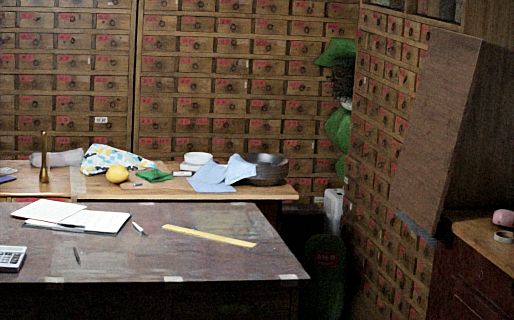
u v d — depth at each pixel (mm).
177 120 4765
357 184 4503
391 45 4066
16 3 4440
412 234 3808
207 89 4755
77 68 4573
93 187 3517
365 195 4393
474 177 3499
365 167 4408
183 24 4641
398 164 3664
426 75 3543
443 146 3298
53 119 4631
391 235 4060
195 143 4817
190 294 2380
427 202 3348
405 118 3905
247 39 4738
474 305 3119
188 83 4724
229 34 4710
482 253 3069
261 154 3882
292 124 4909
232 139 4857
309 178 5003
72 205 2882
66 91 4596
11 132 4584
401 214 3703
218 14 4671
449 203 3502
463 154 3463
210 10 4657
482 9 3331
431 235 3484
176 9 4595
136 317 2363
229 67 4747
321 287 4449
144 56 4642
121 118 4696
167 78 4690
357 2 4818
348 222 4593
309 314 4499
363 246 4413
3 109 4546
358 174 4491
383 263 4152
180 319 2392
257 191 3616
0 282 2228
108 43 4576
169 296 2368
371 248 4293
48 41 4502
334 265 4425
